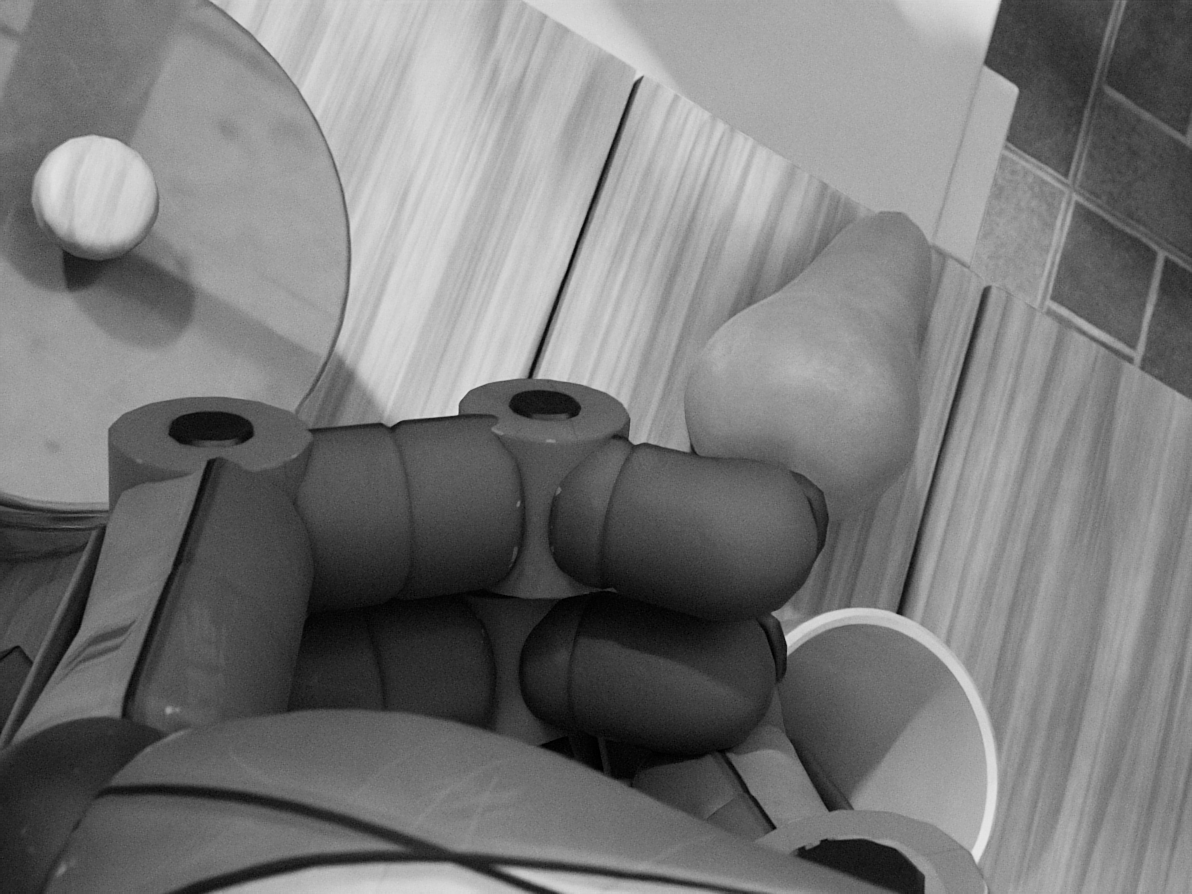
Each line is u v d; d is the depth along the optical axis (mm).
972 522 640
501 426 167
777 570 162
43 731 115
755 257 617
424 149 568
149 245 435
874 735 552
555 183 587
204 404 164
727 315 608
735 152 620
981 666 632
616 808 101
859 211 640
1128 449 678
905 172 969
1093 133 1752
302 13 557
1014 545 647
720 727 174
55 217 404
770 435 546
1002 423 653
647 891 94
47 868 108
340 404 542
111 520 153
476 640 177
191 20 450
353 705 172
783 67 944
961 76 998
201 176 444
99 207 407
